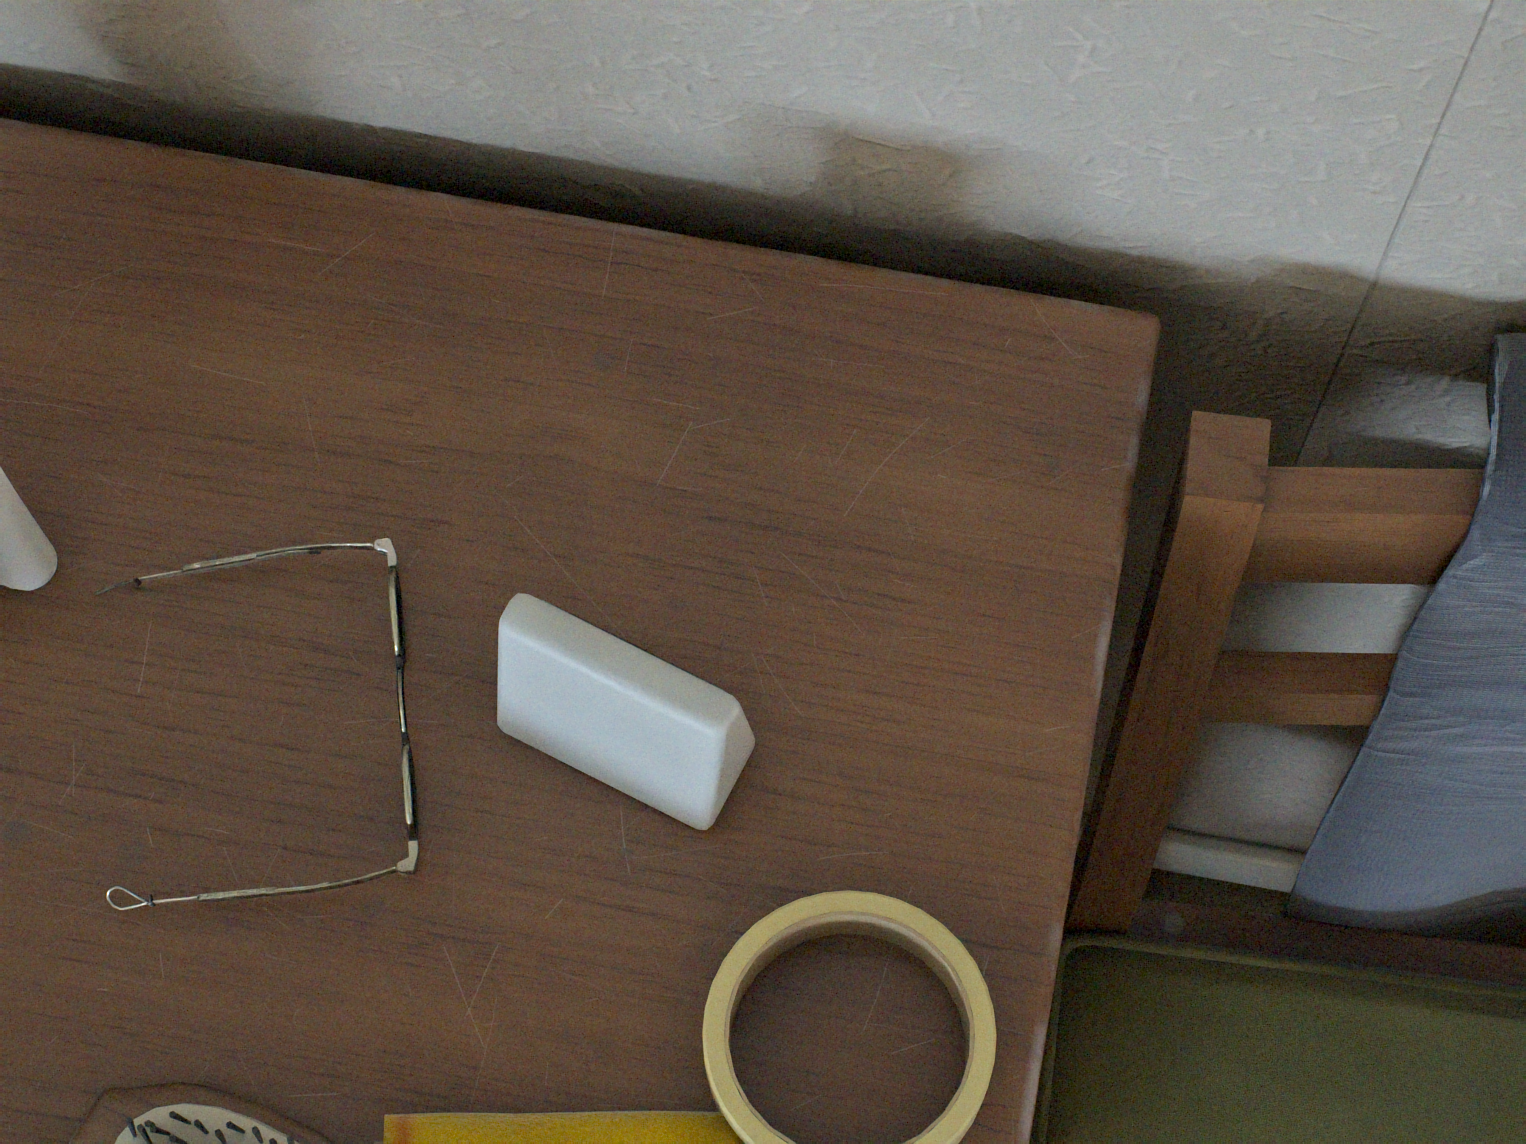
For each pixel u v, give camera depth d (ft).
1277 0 3.426
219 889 3.845
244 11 3.879
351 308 4.039
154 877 3.849
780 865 3.852
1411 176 3.744
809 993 3.812
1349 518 3.924
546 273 4.051
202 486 3.978
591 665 3.639
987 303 4.040
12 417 4.001
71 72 4.128
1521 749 4.443
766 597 3.940
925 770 3.882
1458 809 4.703
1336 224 3.892
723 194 4.119
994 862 3.853
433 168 4.203
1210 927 5.308
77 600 3.939
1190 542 3.985
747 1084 3.784
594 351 4.024
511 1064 3.790
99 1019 3.804
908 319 4.035
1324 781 6.066
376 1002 3.809
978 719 3.899
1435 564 4.082
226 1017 3.805
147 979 3.817
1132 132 3.763
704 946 3.826
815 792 3.875
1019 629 3.929
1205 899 6.713
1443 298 4.031
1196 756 6.064
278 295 4.044
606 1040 3.797
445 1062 3.791
